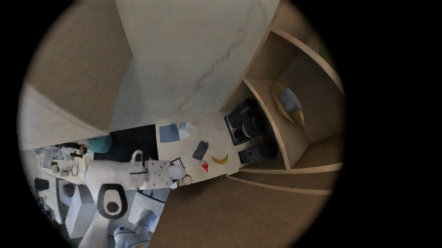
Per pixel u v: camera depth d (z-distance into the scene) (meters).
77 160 0.606
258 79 0.462
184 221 0.275
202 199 0.453
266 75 0.436
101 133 0.124
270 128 0.649
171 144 0.753
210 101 0.723
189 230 0.208
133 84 0.416
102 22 0.074
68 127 0.077
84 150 0.624
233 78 0.498
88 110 0.092
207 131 0.809
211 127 0.826
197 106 0.763
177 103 0.670
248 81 0.434
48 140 0.080
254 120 0.506
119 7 0.094
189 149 0.738
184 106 0.726
